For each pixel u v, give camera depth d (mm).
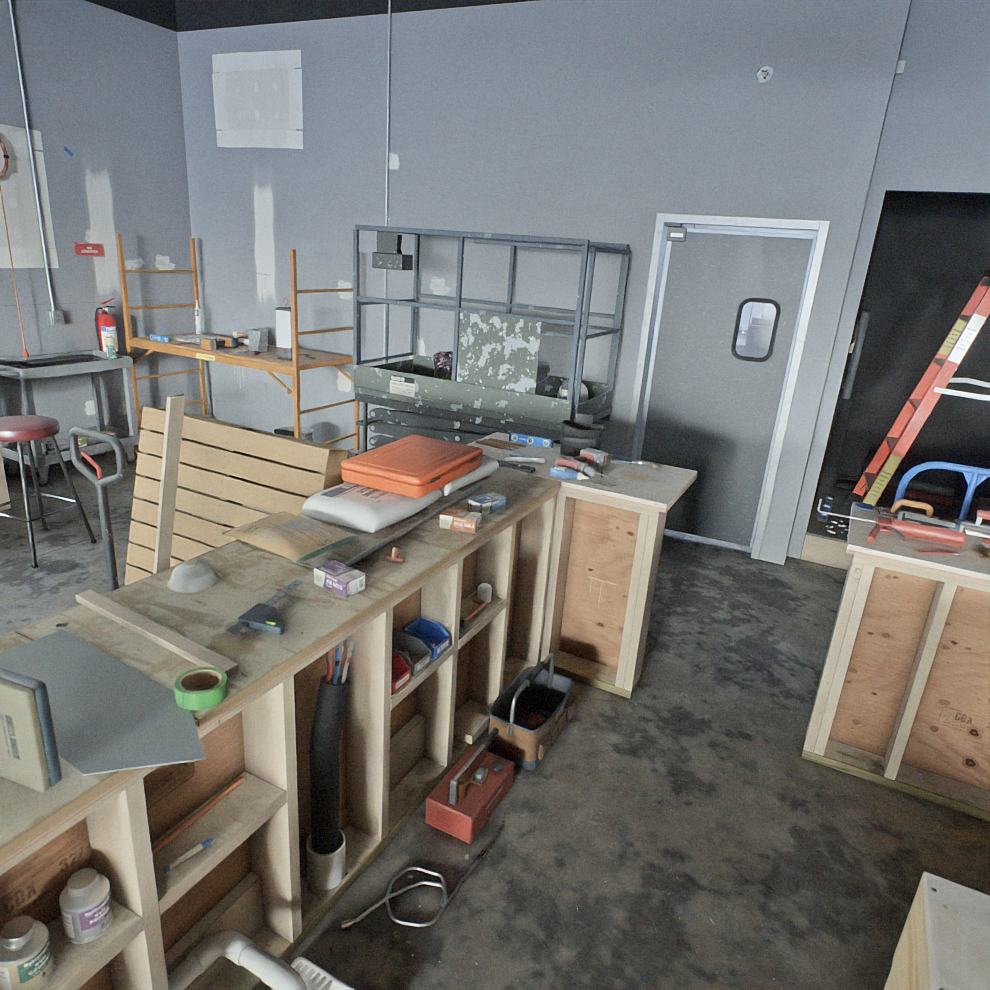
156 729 1352
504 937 2030
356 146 5332
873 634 2741
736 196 4241
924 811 2624
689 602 4094
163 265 6153
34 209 5135
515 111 4712
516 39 4584
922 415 4600
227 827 1633
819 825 2522
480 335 4397
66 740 1307
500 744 2711
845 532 4793
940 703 2696
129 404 5570
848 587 2603
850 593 2606
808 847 2423
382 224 5410
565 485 2980
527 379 4330
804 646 3708
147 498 3058
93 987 1519
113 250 5726
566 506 3078
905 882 2311
